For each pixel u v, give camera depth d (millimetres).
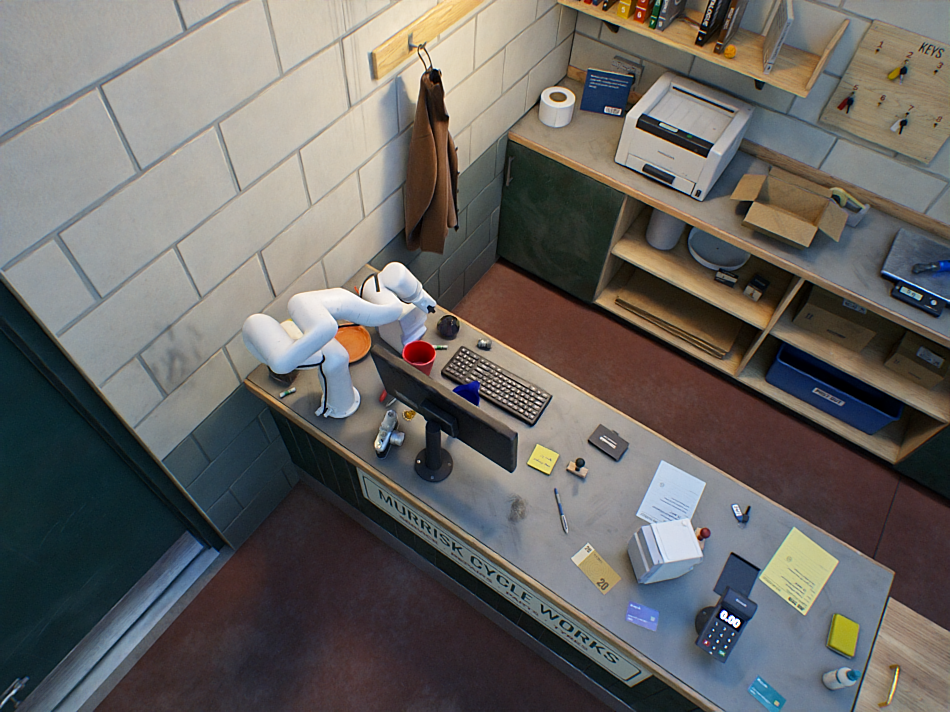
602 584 1851
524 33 2645
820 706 1692
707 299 3000
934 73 2291
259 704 2468
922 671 1745
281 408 2136
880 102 2473
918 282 2486
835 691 1713
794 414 3217
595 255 3192
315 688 2504
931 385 2734
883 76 2409
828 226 2535
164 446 2012
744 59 2475
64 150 1277
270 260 1998
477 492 1994
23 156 1216
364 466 2031
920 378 2746
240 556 2774
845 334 2821
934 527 2932
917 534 2912
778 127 2794
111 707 2446
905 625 1810
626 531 1939
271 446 2591
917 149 2510
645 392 3283
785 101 2703
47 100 1201
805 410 3127
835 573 1886
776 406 3253
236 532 2703
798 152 2818
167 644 2574
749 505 1995
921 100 2389
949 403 2725
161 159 1484
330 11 1690
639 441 2105
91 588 2248
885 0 2265
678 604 1827
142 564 2441
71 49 1191
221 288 1874
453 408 1733
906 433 3056
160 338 1765
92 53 1227
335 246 2266
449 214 2490
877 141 2576
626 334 3479
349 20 1765
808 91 2374
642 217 3278
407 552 2688
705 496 2007
